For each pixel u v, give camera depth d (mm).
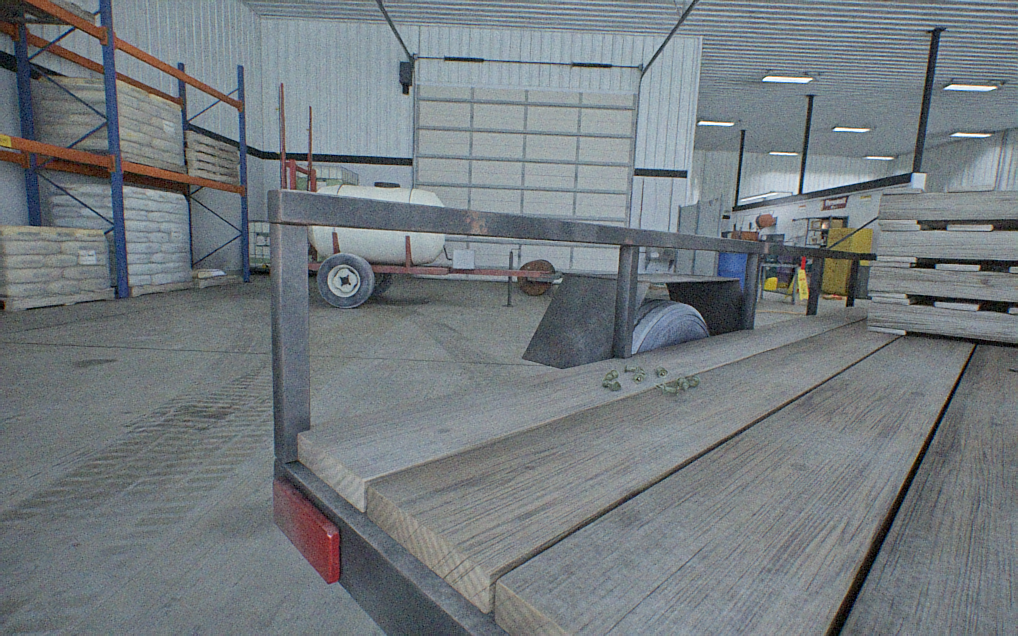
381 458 575
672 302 1577
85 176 6776
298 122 11326
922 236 1708
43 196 6188
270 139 11397
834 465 616
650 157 11430
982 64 11964
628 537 441
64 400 2364
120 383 2665
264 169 11486
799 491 543
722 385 973
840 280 12028
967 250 1630
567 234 964
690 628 336
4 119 5681
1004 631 344
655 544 432
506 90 11166
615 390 897
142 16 7665
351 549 504
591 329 1321
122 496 1533
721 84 14078
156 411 2273
